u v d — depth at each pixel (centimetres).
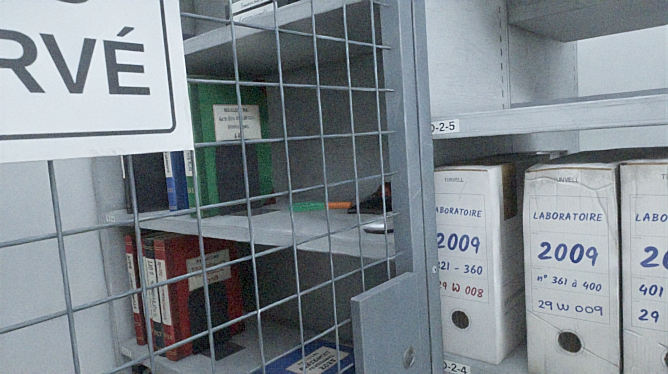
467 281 63.0
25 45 27.8
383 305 54.1
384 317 54.3
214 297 128.6
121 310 136.5
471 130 59.4
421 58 60.3
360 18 77.5
